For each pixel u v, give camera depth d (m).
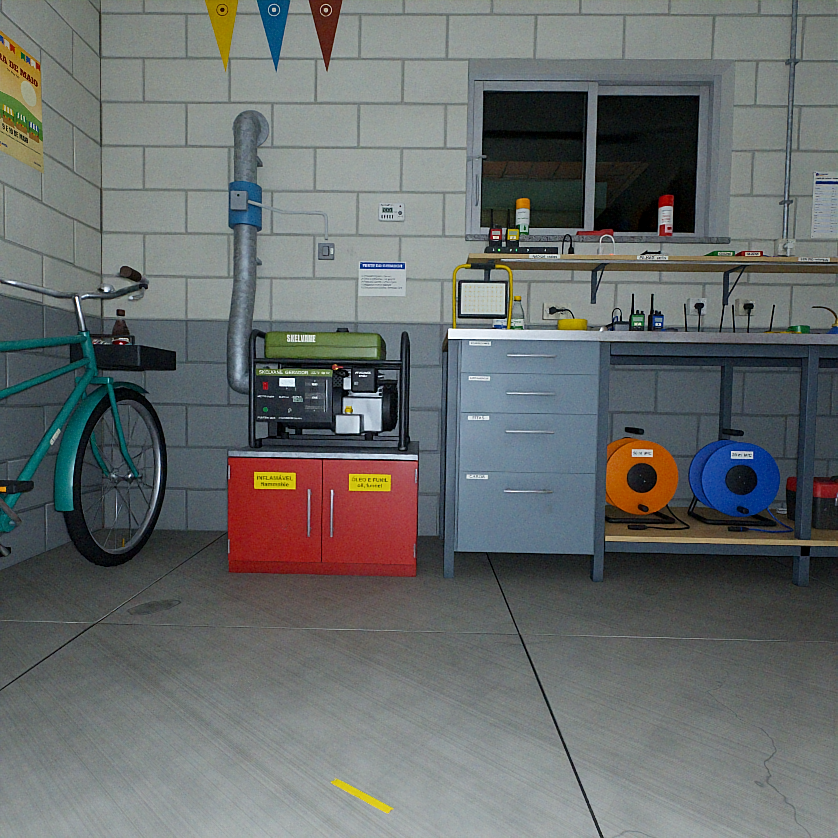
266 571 2.032
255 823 0.850
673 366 2.558
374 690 1.239
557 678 1.305
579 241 2.524
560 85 2.628
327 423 2.244
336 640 1.488
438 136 2.539
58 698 1.185
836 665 1.394
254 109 2.553
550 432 1.924
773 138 2.507
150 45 2.551
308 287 2.579
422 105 2.537
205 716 1.128
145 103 2.566
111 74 2.560
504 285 2.237
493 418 1.963
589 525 1.970
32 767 0.967
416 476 1.984
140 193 2.579
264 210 2.570
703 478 2.216
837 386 2.544
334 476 1.997
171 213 2.580
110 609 1.673
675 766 0.999
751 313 2.506
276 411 2.098
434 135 2.540
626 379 2.564
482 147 2.656
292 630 1.546
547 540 1.976
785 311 2.537
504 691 1.244
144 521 2.307
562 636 1.537
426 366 2.586
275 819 0.858
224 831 0.833
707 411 2.562
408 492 1.993
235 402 2.608
